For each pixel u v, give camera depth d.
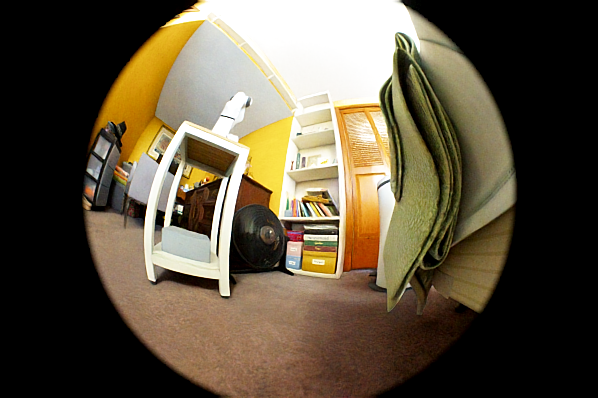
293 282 0.733
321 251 0.977
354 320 0.252
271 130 1.810
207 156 0.595
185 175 2.006
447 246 0.071
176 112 1.142
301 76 1.430
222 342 0.087
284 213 1.242
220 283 0.346
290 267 1.033
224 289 0.347
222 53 0.515
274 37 0.638
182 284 0.262
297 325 0.254
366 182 1.259
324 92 1.682
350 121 1.606
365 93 1.529
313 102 1.971
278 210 1.260
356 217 1.195
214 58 0.539
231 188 0.481
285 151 1.497
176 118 1.279
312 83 1.558
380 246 0.628
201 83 0.851
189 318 0.107
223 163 0.678
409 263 0.102
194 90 0.911
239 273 0.723
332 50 0.853
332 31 0.481
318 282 0.751
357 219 1.184
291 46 0.840
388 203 0.614
